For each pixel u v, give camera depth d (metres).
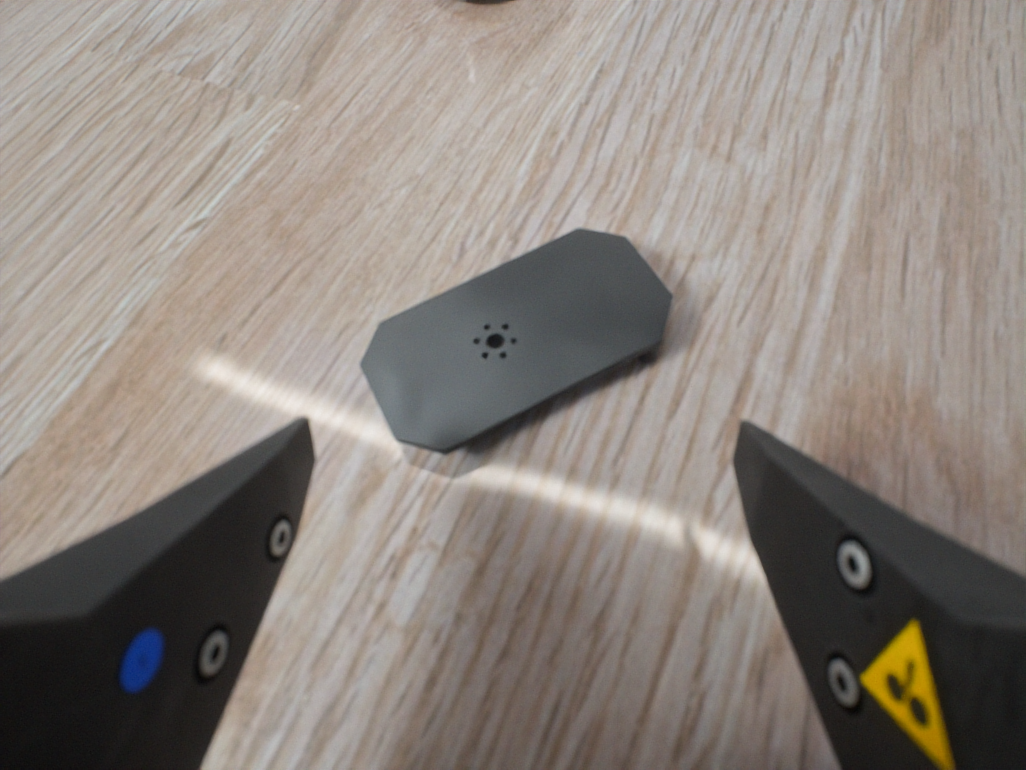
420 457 0.162
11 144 0.223
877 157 0.198
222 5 0.253
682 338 0.173
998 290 0.174
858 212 0.189
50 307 0.190
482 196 0.201
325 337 0.180
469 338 0.165
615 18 0.236
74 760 0.072
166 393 0.174
